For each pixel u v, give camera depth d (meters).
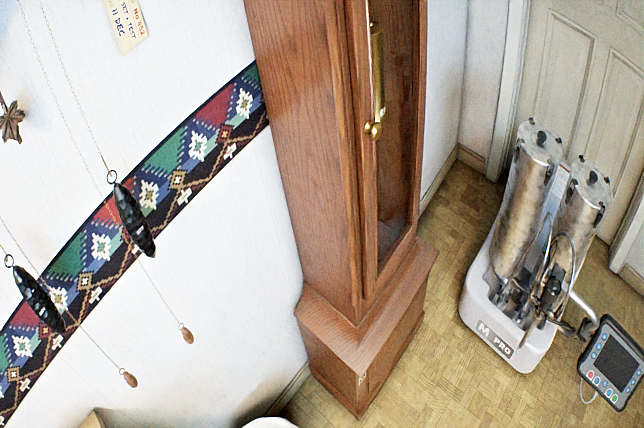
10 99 0.335
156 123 0.551
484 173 1.775
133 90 0.496
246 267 0.864
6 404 0.429
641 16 0.738
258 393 1.141
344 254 0.790
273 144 0.785
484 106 1.568
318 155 0.662
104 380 0.627
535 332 1.090
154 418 0.787
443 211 1.699
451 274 1.508
